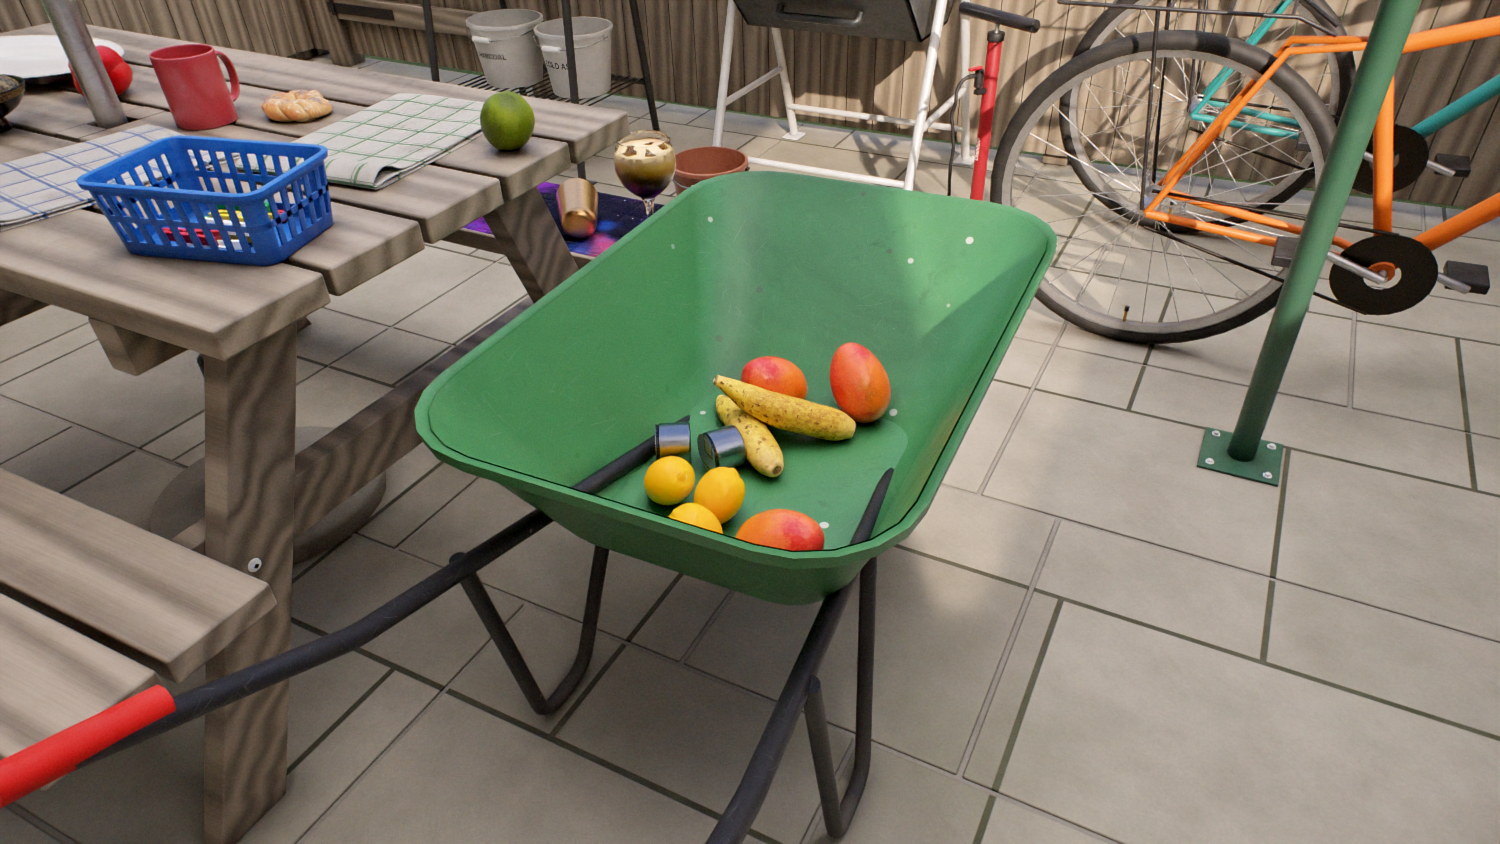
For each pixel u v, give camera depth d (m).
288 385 1.172
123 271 1.028
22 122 1.429
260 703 1.261
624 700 1.454
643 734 1.404
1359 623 1.545
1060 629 1.546
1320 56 2.655
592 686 1.477
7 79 1.379
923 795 1.313
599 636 1.558
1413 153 2.328
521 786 1.341
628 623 1.580
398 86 1.551
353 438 1.335
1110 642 1.523
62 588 1.059
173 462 1.976
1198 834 1.262
